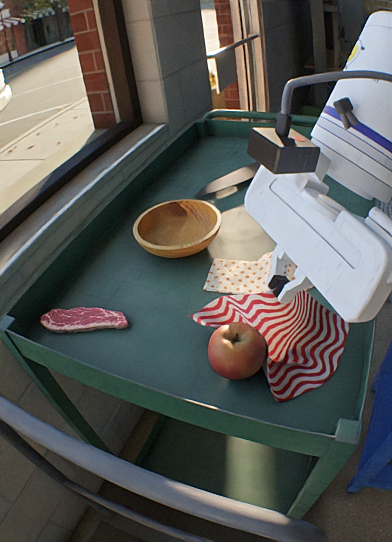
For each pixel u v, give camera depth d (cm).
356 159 28.0
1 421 49.8
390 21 23.2
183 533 56.4
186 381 45.9
